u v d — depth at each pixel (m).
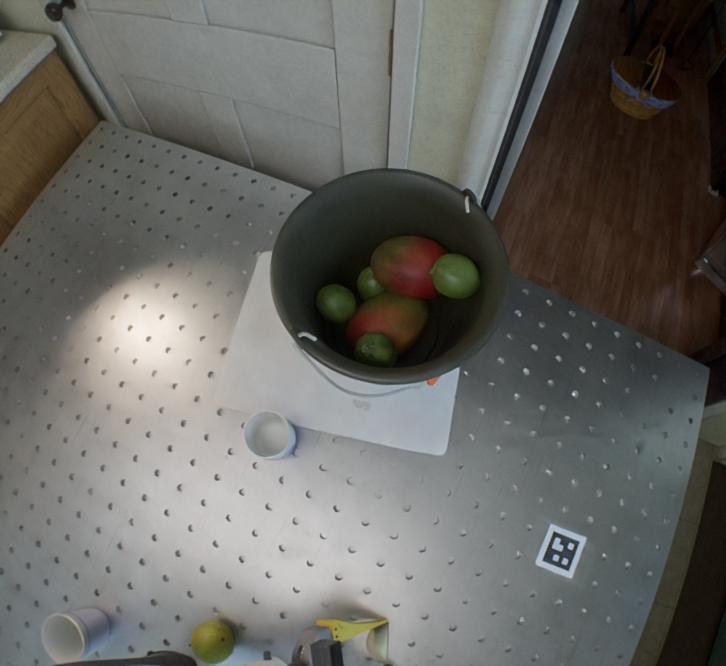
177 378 0.774
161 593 0.637
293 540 0.676
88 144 0.995
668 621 1.166
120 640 0.602
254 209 0.905
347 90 0.787
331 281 0.779
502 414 0.751
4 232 1.030
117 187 0.937
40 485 0.695
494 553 0.666
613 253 1.673
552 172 1.819
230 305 0.826
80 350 0.793
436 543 0.674
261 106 0.937
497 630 0.619
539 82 0.812
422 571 0.658
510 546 0.669
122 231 0.892
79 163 0.971
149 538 0.670
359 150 0.933
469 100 0.688
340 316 0.710
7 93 0.850
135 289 0.840
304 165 1.082
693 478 1.343
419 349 0.784
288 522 0.687
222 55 0.818
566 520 0.682
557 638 0.609
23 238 0.893
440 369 0.533
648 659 1.123
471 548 0.670
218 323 0.813
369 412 0.751
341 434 0.737
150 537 0.671
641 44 2.236
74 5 0.800
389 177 0.645
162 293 0.836
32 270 0.861
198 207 0.910
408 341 0.708
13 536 0.656
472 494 0.702
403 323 0.700
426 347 0.786
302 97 0.851
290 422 0.744
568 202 1.761
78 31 0.889
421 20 0.576
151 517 0.683
